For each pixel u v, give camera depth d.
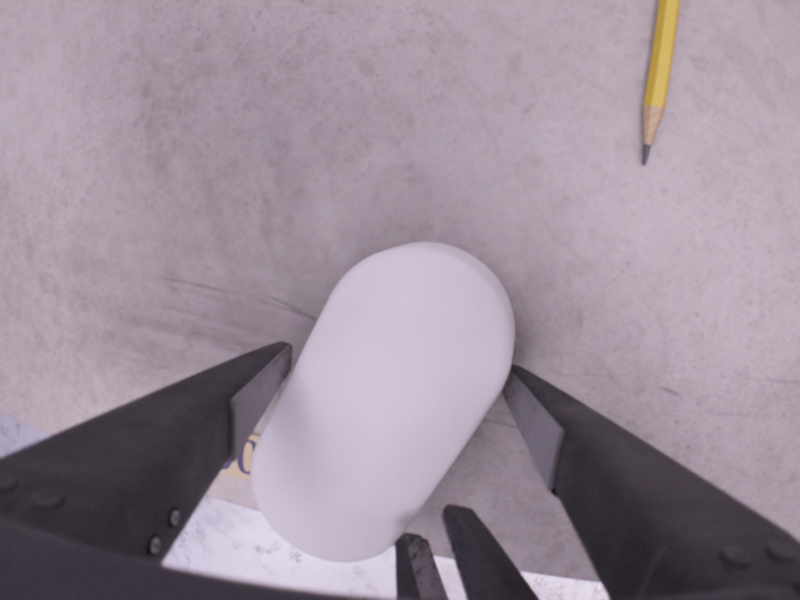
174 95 0.191
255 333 0.198
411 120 0.170
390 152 0.174
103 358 0.221
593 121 0.156
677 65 0.146
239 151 0.188
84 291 0.218
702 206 0.152
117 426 0.077
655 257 0.158
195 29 0.185
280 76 0.179
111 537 0.053
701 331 0.157
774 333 0.151
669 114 0.150
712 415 0.160
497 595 0.104
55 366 0.232
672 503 0.069
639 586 0.062
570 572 0.182
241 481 0.211
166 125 0.194
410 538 0.134
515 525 0.184
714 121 0.146
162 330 0.209
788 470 0.155
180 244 0.200
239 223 0.192
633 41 0.149
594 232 0.162
